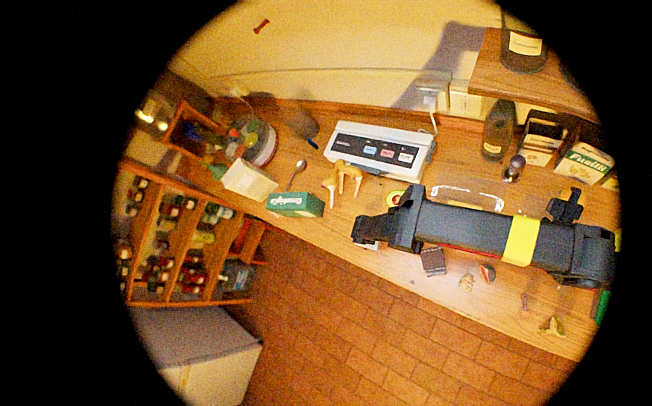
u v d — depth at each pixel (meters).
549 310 0.515
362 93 0.770
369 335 1.524
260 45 0.689
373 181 0.788
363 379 1.464
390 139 0.737
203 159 1.151
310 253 1.856
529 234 0.242
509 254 0.247
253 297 1.973
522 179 0.611
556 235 0.236
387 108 0.785
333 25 0.521
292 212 0.801
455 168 0.692
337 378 1.529
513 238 0.249
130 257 1.071
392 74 0.603
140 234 1.094
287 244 1.963
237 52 0.767
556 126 0.491
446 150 0.716
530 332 0.519
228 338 1.609
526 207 0.592
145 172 0.995
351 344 1.556
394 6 0.414
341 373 1.528
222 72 0.963
